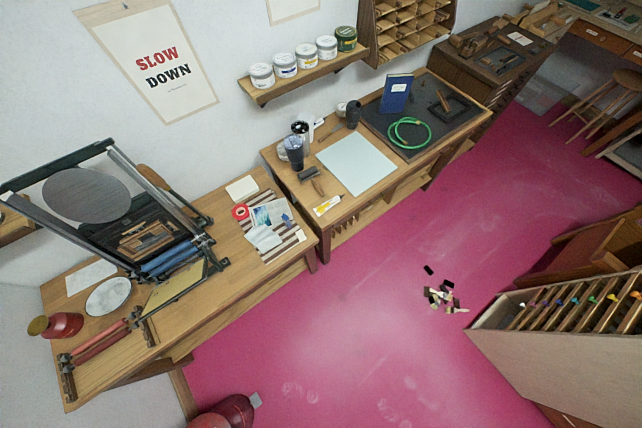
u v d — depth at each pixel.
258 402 1.368
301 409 1.401
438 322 1.616
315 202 1.047
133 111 0.739
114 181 0.664
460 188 2.110
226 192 1.187
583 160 2.265
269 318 1.626
